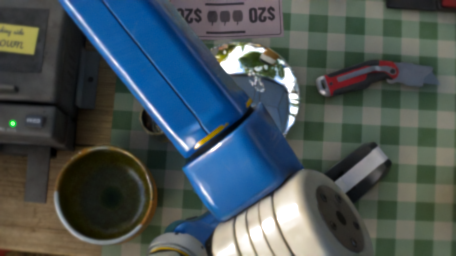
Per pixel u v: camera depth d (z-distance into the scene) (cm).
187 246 81.6
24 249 105.4
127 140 108.2
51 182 107.2
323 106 108.9
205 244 85.1
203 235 85.2
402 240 105.1
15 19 98.8
